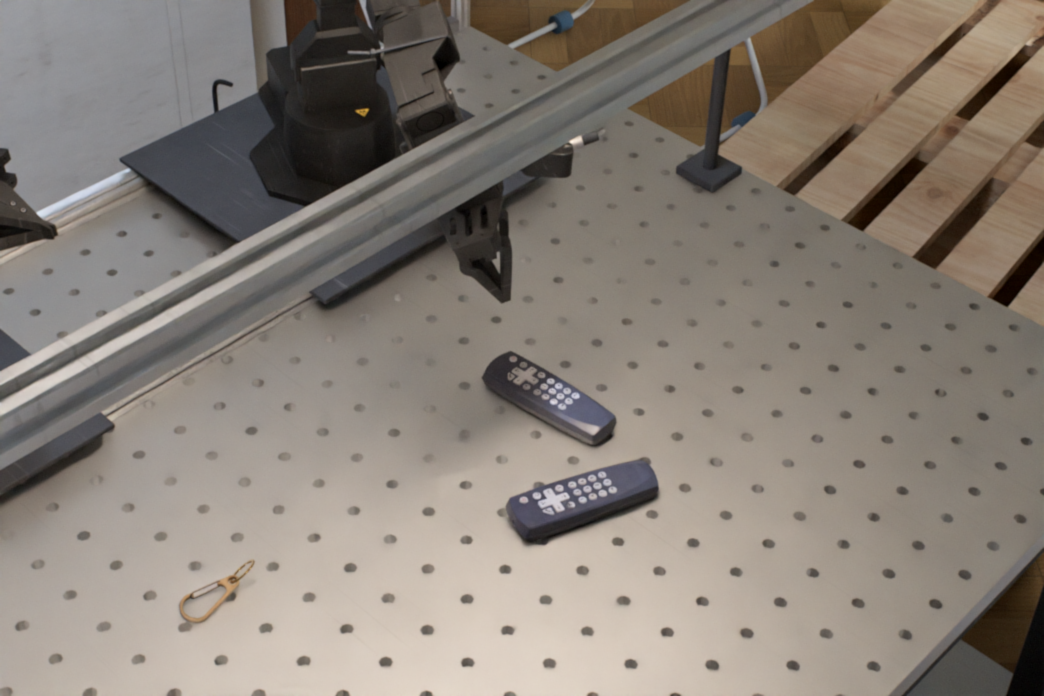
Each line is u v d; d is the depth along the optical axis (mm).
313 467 1621
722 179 2004
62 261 1859
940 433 1686
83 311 1793
